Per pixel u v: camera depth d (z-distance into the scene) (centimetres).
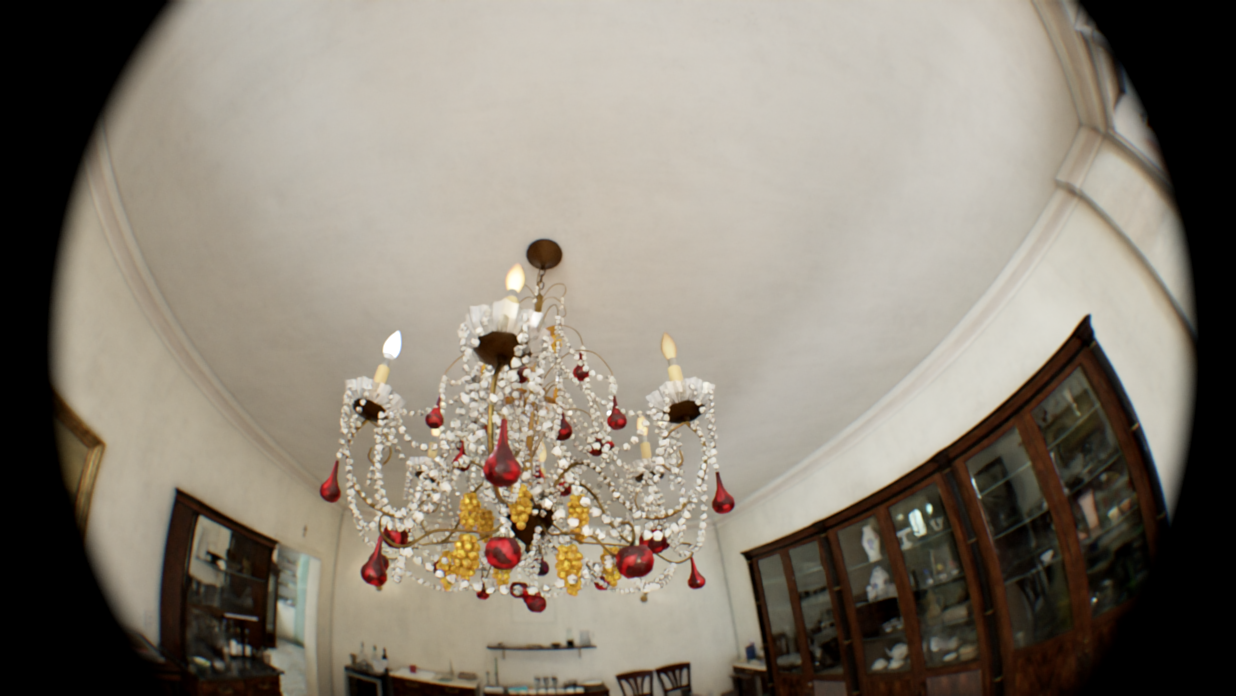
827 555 218.9
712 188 100.9
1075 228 72.3
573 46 64.6
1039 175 76.2
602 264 120.5
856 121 80.1
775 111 80.4
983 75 51.7
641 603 380.5
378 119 68.0
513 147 84.5
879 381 215.3
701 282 131.1
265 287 98.4
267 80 42.7
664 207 105.3
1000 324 141.2
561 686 273.9
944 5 37.2
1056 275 93.5
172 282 73.0
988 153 77.5
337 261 100.1
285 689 131.4
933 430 191.4
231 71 32.2
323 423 186.4
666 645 344.9
